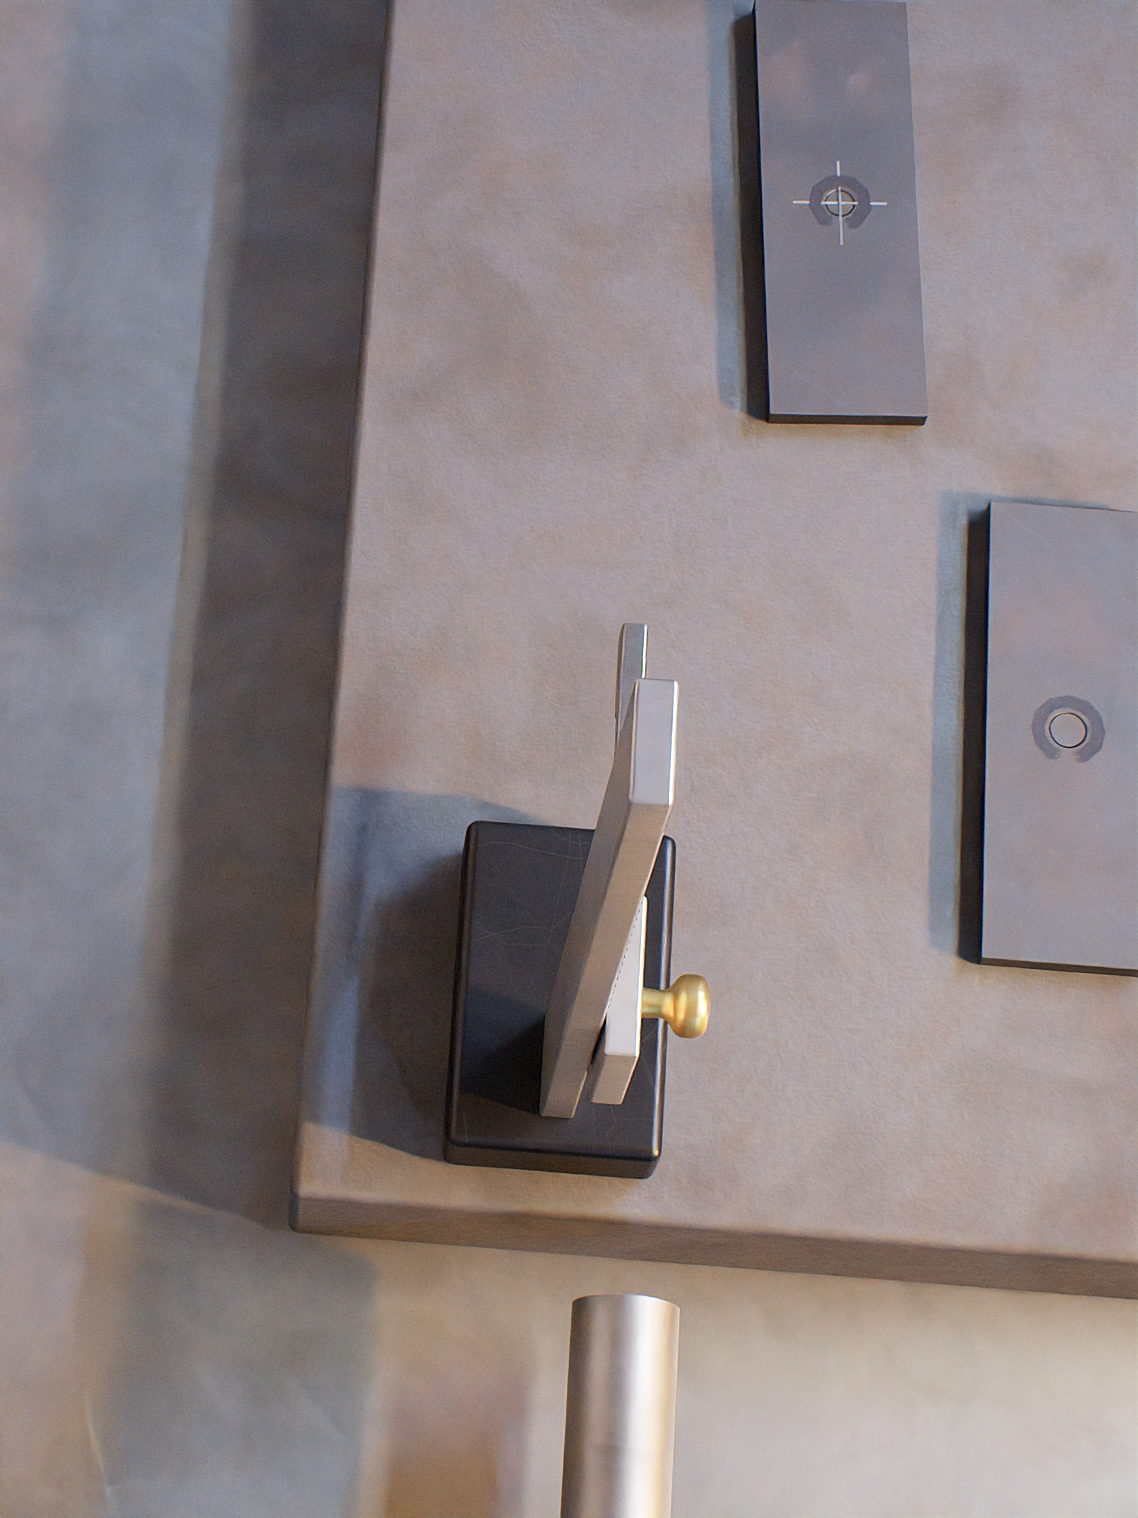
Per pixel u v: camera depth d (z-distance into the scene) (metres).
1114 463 0.963
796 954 0.917
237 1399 0.917
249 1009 0.951
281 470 1.001
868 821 0.929
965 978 0.916
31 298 1.016
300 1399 0.918
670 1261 0.927
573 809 0.928
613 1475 0.860
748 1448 0.916
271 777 0.972
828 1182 0.898
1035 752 0.930
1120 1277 0.907
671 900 0.899
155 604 0.987
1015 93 0.999
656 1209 0.895
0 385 1.007
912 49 1.003
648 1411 0.866
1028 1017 0.913
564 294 0.976
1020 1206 0.897
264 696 0.979
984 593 0.949
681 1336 0.925
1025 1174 0.900
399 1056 0.906
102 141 1.033
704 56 1.001
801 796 0.931
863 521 0.956
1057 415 0.967
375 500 0.955
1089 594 0.944
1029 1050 0.910
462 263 0.978
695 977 0.827
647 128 0.993
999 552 0.948
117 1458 0.912
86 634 0.984
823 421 0.963
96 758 0.972
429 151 0.989
